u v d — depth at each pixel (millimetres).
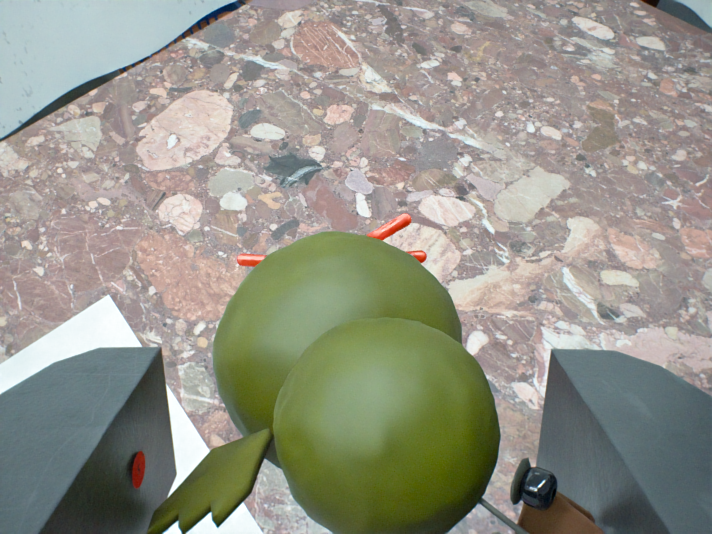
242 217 510
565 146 518
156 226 514
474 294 449
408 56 601
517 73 572
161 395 95
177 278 483
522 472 68
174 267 489
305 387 72
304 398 71
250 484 85
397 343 72
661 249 455
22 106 594
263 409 96
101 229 518
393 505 66
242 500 83
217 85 605
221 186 531
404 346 72
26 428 75
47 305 481
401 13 639
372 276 97
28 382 85
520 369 415
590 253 459
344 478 66
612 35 588
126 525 81
